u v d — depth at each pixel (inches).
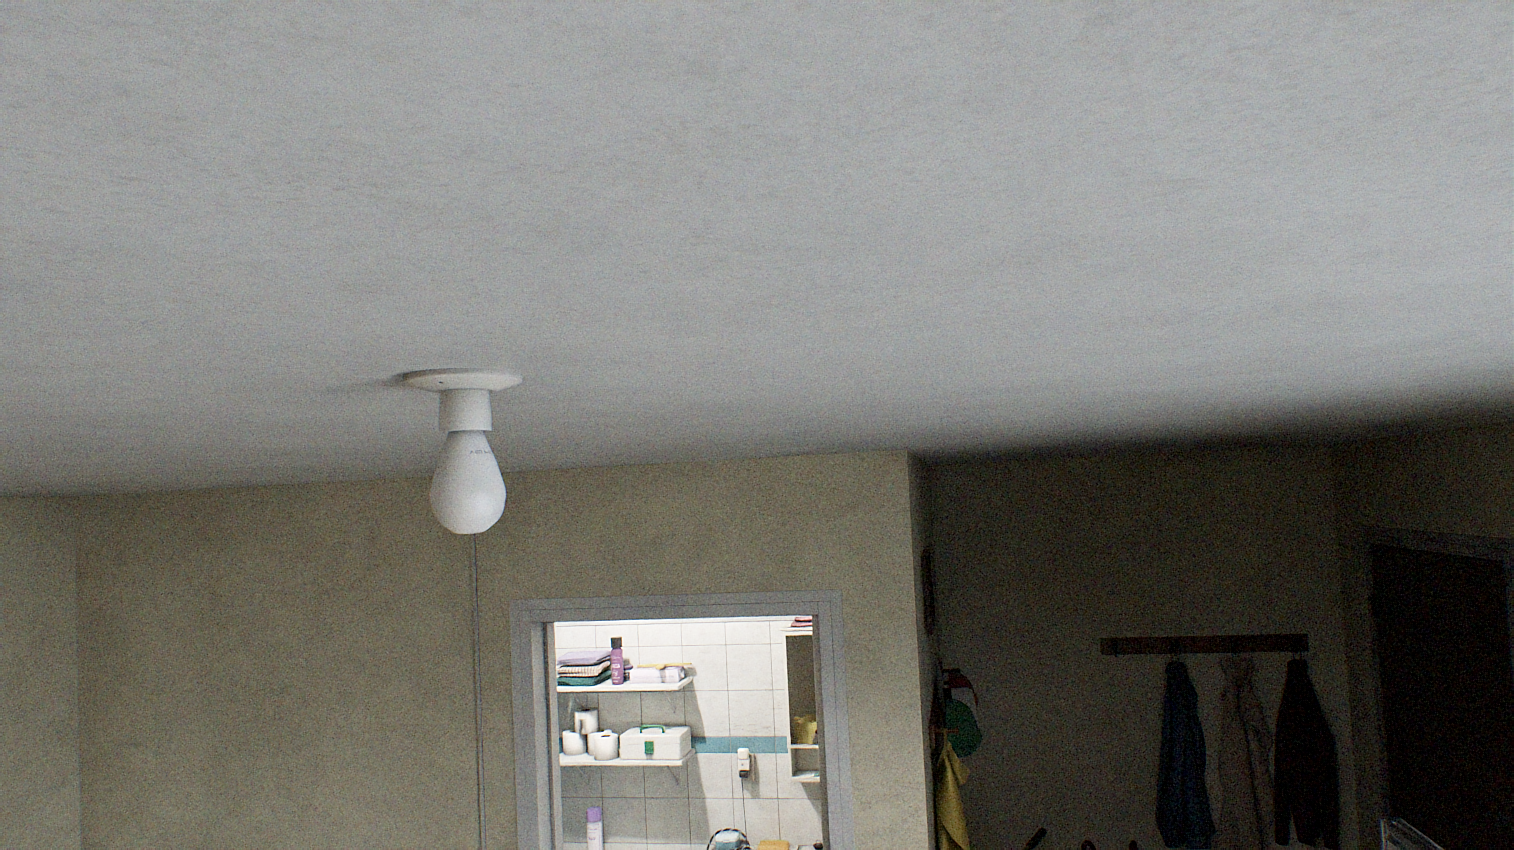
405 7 8.54
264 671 113.76
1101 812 160.34
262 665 113.83
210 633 115.19
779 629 170.54
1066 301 23.74
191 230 14.65
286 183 12.82
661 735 165.68
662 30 9.18
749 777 169.29
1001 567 164.44
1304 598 155.88
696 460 102.92
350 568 112.21
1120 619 160.77
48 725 114.17
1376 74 11.01
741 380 36.23
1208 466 159.09
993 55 10.05
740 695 171.40
